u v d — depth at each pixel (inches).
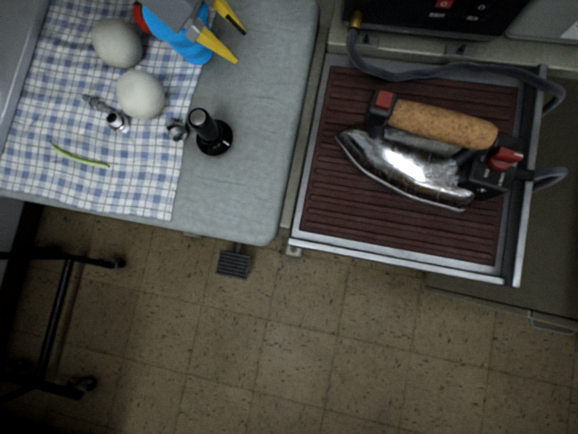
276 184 17.98
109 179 19.03
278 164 18.07
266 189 17.97
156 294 54.44
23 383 49.38
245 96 18.76
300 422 49.63
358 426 48.69
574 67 17.16
